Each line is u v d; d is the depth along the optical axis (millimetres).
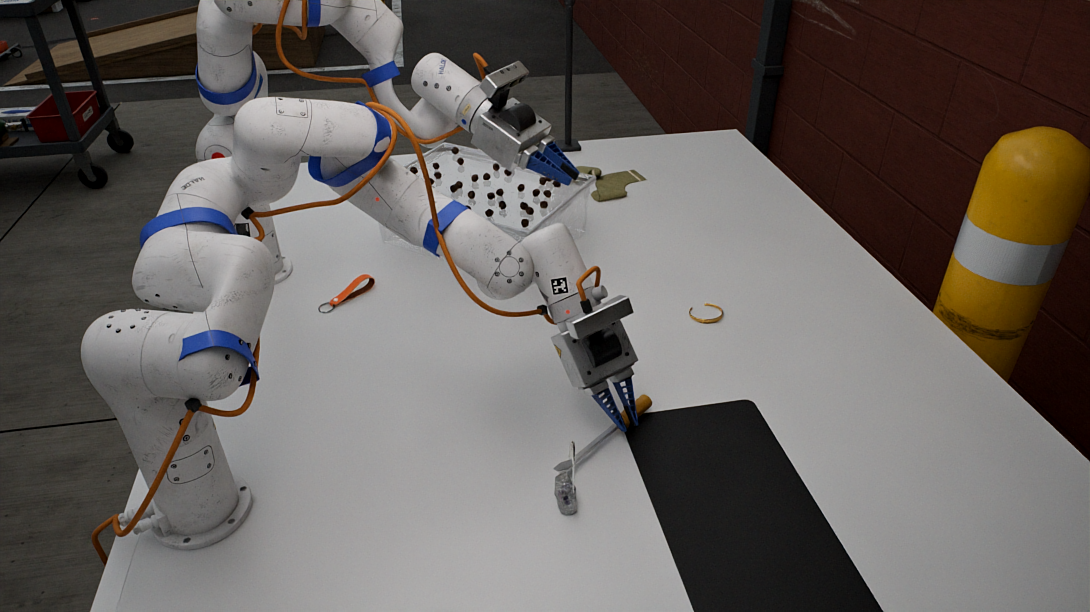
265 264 881
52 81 3265
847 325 1337
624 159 1944
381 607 876
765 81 2739
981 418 1136
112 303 2758
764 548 939
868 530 965
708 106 3463
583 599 884
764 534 957
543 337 1311
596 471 1052
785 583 897
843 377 1218
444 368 1241
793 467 1052
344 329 1332
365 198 1025
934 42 1899
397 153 3898
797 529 963
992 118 1729
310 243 1587
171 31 5267
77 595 1746
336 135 943
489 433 1115
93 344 802
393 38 1209
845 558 926
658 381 1212
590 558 932
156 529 956
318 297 1417
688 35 3624
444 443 1098
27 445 2153
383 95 1235
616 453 1080
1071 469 1049
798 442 1097
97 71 3695
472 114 1178
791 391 1190
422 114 1260
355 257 1539
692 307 1385
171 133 4149
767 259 1527
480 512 992
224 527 959
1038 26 1571
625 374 1086
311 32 5138
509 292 1006
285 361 1257
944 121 1893
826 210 2513
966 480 1034
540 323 1345
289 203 1743
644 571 916
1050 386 1638
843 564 919
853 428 1120
